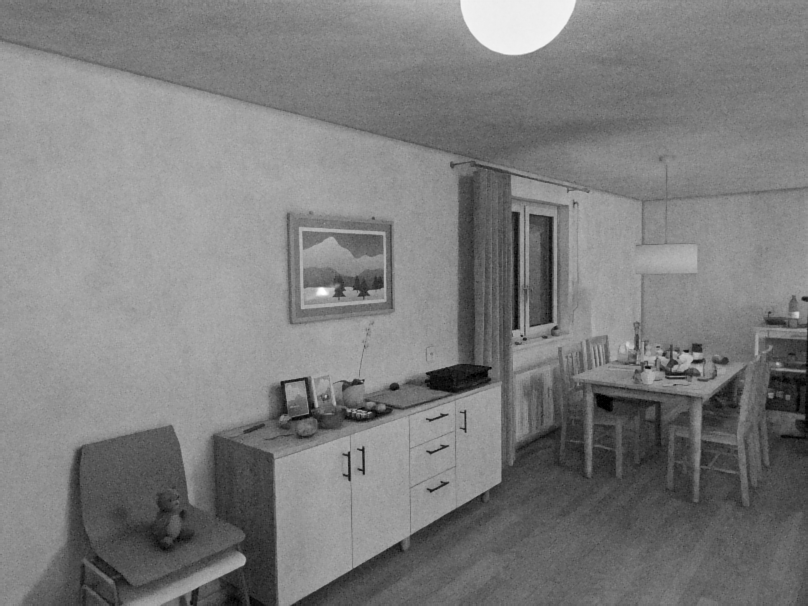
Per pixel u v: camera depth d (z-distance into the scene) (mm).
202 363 2540
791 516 3450
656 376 4012
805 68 2320
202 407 2546
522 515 3513
